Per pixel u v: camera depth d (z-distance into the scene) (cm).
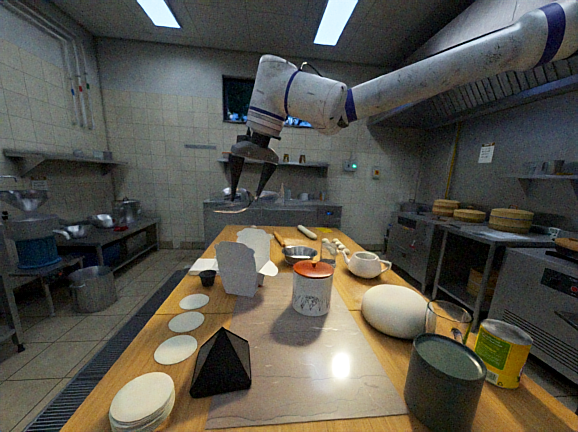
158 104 303.6
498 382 43.6
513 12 134.2
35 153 193.5
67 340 157.2
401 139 347.8
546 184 196.8
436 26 234.7
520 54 48.4
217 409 37.0
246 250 64.1
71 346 152.2
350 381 43.2
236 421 35.3
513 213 192.9
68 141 247.2
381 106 59.7
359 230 374.3
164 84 299.1
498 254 228.5
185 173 326.6
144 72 293.8
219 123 316.5
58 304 197.2
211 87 305.5
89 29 267.4
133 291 223.4
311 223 290.1
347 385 42.3
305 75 51.7
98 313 187.6
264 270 70.3
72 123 251.4
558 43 45.4
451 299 236.2
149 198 329.1
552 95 193.0
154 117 306.5
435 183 327.0
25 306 192.3
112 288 200.3
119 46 284.9
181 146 318.0
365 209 367.2
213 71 301.6
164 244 345.3
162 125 309.7
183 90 302.9
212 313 62.5
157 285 237.1
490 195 246.0
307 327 58.0
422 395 35.7
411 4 207.0
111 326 173.0
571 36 44.5
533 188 206.4
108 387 40.0
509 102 214.0
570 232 178.7
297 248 106.2
